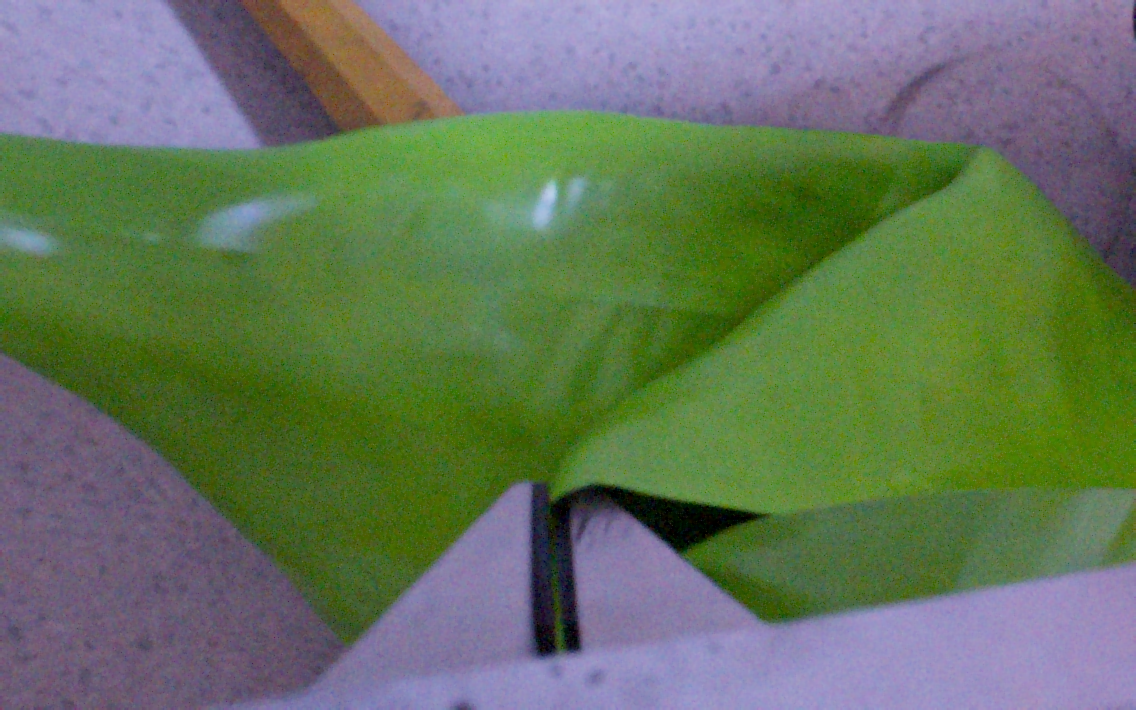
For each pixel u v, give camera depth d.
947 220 0.151
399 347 0.115
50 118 0.142
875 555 0.116
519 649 0.065
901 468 0.122
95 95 0.143
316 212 0.107
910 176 0.189
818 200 0.178
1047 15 0.196
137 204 0.094
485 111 0.162
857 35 0.184
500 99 0.163
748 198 0.167
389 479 0.117
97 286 0.089
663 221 0.155
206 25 0.146
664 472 0.098
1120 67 0.204
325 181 0.109
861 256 0.145
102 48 0.143
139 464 0.153
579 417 0.141
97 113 0.144
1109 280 0.174
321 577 0.123
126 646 0.157
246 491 0.109
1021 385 0.144
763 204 0.170
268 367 0.100
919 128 0.192
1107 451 0.148
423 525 0.124
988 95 0.195
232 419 0.100
